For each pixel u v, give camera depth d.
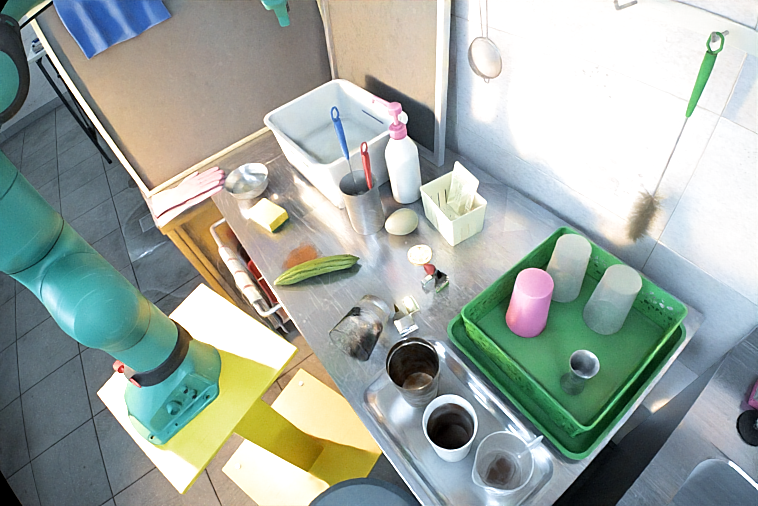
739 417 0.584
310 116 1.131
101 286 0.488
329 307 0.813
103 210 2.530
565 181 0.832
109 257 2.222
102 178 2.792
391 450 0.623
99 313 0.475
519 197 0.937
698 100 0.475
